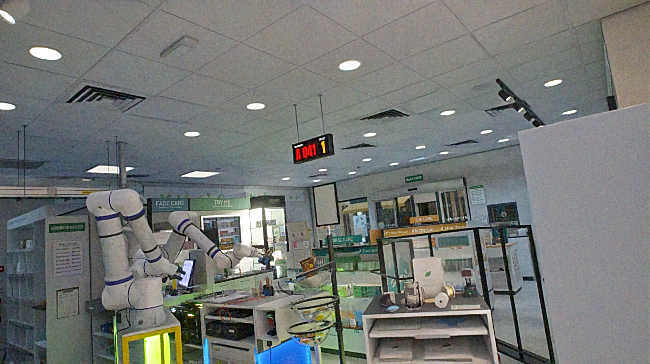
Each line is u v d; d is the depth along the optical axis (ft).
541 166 2.750
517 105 14.990
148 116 13.003
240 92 11.746
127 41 8.190
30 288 15.670
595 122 2.552
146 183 25.691
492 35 9.738
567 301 2.622
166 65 9.452
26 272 15.661
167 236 17.660
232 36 8.442
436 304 6.786
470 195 28.668
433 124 18.410
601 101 17.481
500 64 11.716
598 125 2.540
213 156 20.236
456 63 11.291
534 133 2.787
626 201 2.433
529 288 22.583
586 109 18.706
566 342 2.618
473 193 28.550
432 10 8.267
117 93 10.799
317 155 12.509
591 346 2.527
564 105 17.488
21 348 15.766
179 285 12.950
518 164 26.675
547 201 2.719
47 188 12.825
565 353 2.620
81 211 15.977
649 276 2.350
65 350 14.080
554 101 16.594
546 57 11.577
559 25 9.587
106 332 14.158
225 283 17.880
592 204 2.548
